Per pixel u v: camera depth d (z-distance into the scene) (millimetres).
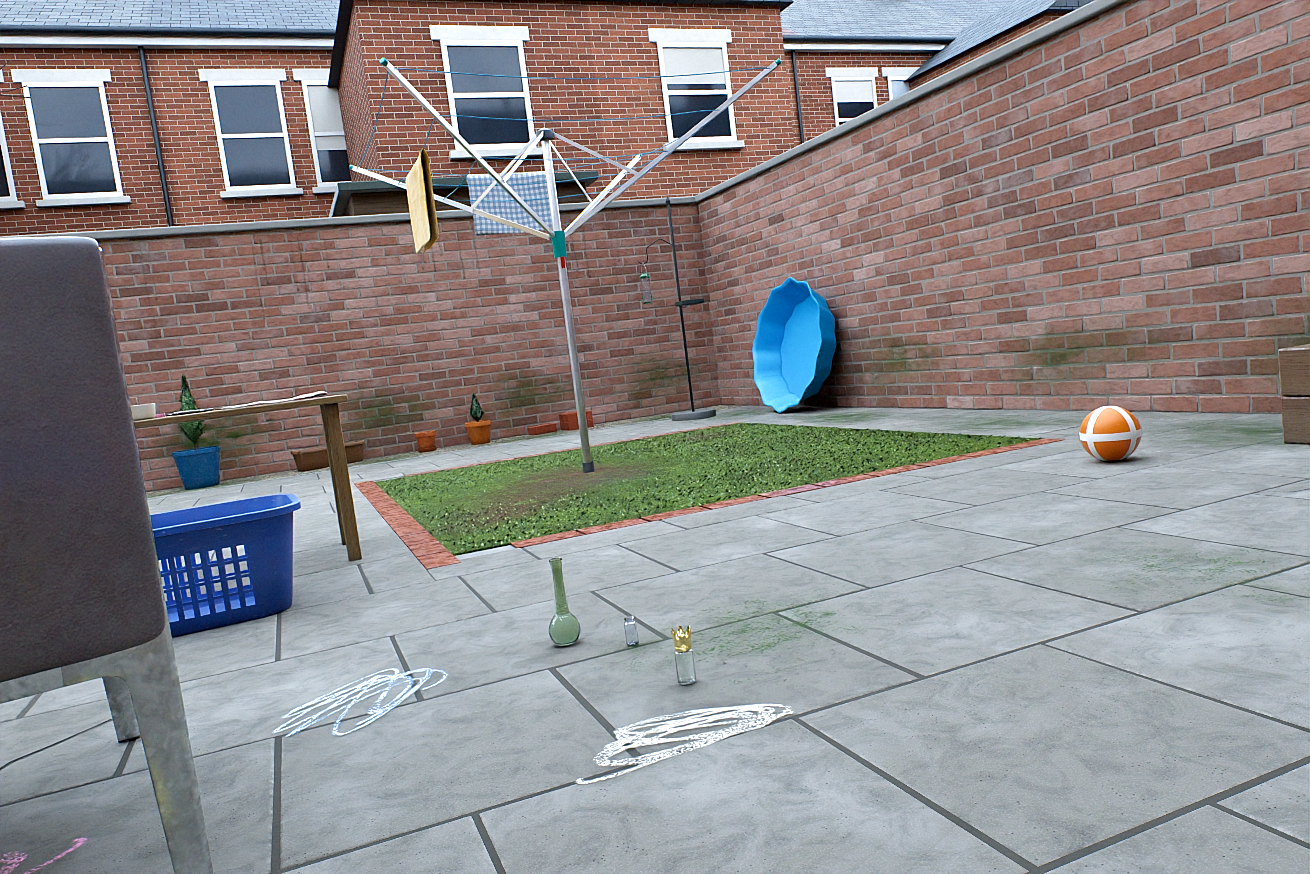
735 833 1013
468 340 7224
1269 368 3560
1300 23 3273
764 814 1046
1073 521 2250
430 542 3048
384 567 2735
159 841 1164
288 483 5792
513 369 7367
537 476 4515
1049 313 4520
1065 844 919
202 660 1977
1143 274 4008
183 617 2208
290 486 5583
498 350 7316
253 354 6652
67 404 922
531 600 2137
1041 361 4614
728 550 2399
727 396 7923
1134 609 1576
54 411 915
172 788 991
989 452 3485
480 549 2839
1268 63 3394
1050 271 4474
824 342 6019
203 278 6508
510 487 4222
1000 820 976
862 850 951
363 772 1298
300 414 6785
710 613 1856
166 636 987
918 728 1218
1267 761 1028
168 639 989
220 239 6539
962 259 5025
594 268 7588
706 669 1539
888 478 3196
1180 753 1069
